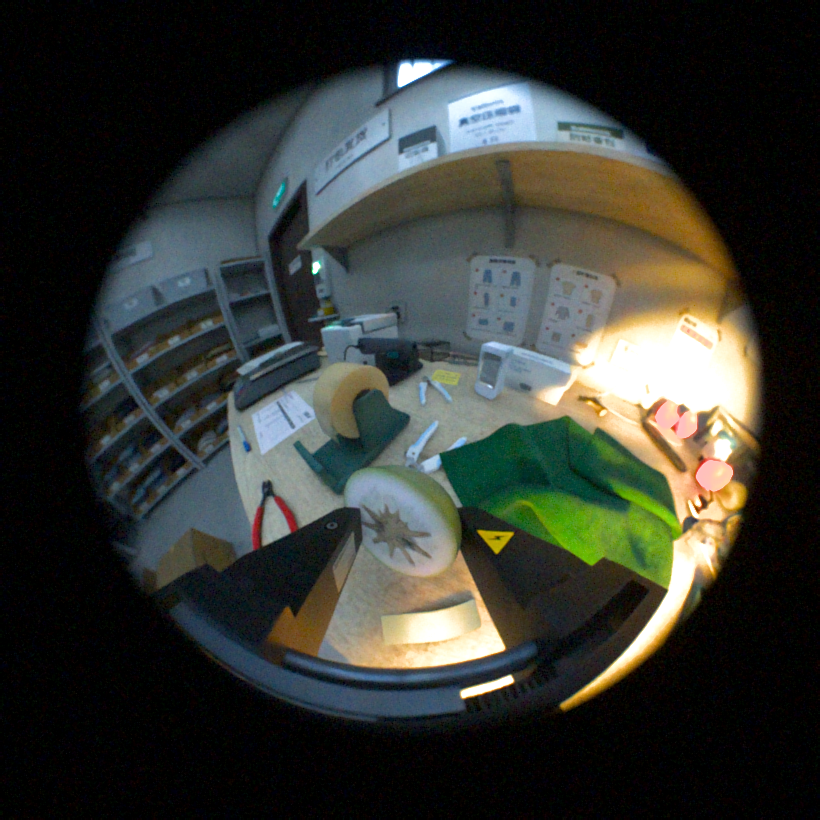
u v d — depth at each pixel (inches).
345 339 15.75
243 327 49.06
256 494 6.03
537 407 12.39
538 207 8.01
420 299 22.56
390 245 19.01
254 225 28.86
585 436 8.55
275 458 8.36
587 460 6.85
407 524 2.64
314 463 5.88
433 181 7.20
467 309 20.01
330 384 6.20
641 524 2.67
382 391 8.69
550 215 7.95
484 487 7.11
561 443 8.78
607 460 6.59
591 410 11.54
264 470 7.46
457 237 14.64
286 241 30.90
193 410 31.25
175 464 21.34
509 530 2.27
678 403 6.78
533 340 17.53
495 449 9.02
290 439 9.89
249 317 49.95
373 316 18.38
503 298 16.73
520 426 9.92
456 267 17.25
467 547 2.45
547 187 4.82
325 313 30.99
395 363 17.82
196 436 35.90
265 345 62.62
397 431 10.07
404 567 2.63
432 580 4.00
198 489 25.29
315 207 18.02
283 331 58.18
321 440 9.98
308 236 14.45
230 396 15.88
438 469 8.32
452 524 2.30
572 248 8.97
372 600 3.26
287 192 16.03
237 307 42.74
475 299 18.64
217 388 44.26
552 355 17.02
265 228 28.00
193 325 25.69
